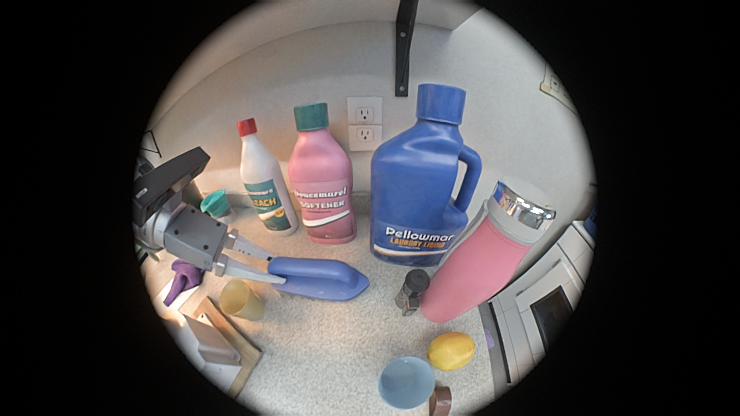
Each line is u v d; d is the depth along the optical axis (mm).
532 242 64
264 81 216
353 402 96
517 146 248
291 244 313
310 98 247
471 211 385
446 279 134
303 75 216
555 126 179
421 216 188
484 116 229
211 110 240
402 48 174
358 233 342
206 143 300
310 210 258
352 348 159
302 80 223
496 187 86
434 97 119
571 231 302
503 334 559
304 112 163
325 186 223
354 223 298
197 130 269
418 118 152
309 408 82
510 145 252
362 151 314
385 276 255
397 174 163
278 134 295
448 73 193
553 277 348
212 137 290
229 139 298
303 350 150
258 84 219
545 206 55
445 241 211
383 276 255
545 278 395
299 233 341
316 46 179
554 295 495
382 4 99
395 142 163
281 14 93
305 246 310
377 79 220
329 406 89
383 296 225
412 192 170
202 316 139
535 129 207
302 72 212
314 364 136
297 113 165
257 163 223
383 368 135
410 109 250
